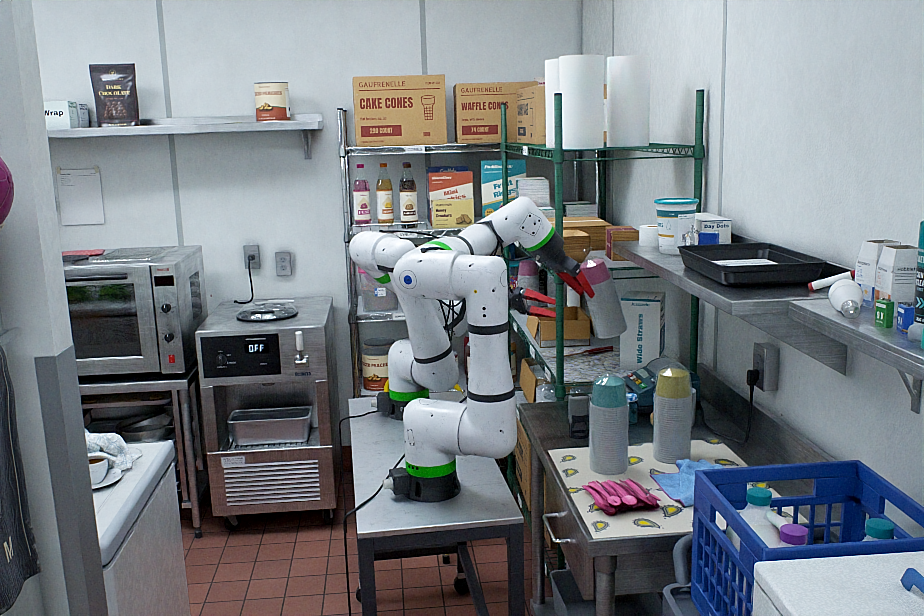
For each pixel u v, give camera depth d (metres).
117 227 4.184
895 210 1.696
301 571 3.533
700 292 1.922
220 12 4.033
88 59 4.019
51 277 1.679
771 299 1.757
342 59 4.126
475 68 4.192
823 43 1.938
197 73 4.077
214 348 3.645
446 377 2.728
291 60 4.105
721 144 2.550
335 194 4.251
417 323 2.666
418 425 2.235
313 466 3.789
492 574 3.466
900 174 1.673
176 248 4.032
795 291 1.829
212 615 3.226
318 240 4.288
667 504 1.981
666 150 3.047
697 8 2.686
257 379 3.690
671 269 2.138
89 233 4.178
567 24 4.191
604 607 1.889
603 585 1.879
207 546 3.768
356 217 3.992
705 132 2.673
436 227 3.874
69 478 1.729
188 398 3.717
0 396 1.458
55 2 3.956
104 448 2.386
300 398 3.982
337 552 3.683
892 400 1.737
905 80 1.641
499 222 2.482
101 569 1.874
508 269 3.869
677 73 2.895
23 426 1.701
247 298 4.312
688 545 1.782
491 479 2.394
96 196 4.139
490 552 3.645
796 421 2.159
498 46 4.182
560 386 2.761
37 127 1.643
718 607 1.581
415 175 4.268
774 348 2.234
